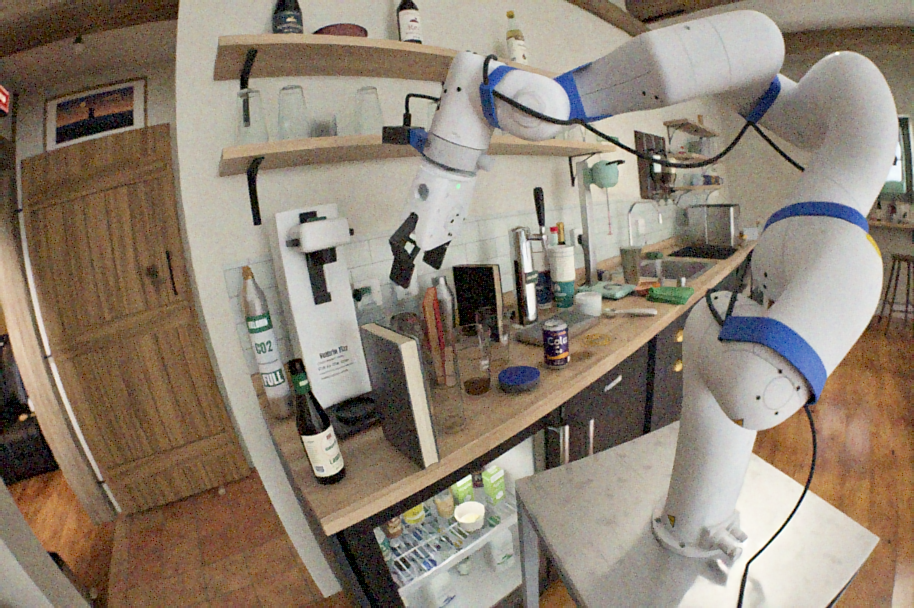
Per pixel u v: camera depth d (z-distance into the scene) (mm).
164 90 1484
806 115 275
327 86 1012
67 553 993
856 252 189
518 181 1548
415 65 1058
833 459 1254
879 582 555
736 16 255
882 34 1348
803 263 219
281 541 1440
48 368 1192
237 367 944
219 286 897
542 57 1579
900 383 1499
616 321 1215
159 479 1574
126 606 853
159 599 958
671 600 297
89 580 898
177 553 1254
